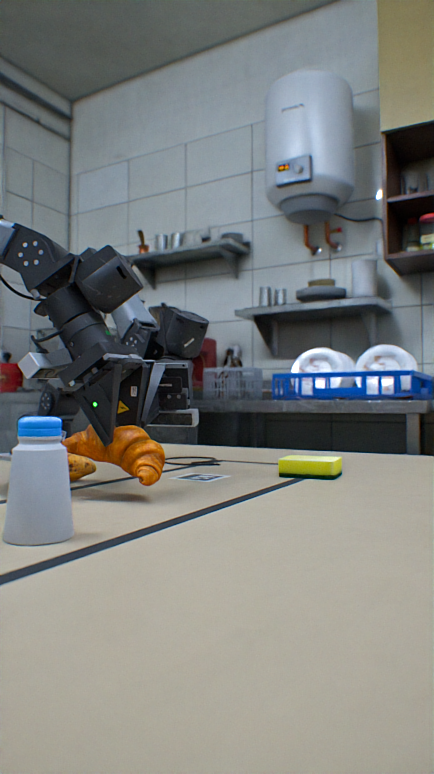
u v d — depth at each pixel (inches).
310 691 8.86
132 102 121.88
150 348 35.18
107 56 113.92
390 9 79.89
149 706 8.42
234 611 12.32
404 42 78.74
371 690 8.87
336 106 84.42
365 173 94.33
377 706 8.39
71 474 31.38
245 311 93.70
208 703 8.51
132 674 9.43
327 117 83.76
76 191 129.97
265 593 13.48
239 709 8.34
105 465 40.49
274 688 8.96
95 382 26.40
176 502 25.72
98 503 25.42
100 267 26.57
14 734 7.65
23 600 12.94
